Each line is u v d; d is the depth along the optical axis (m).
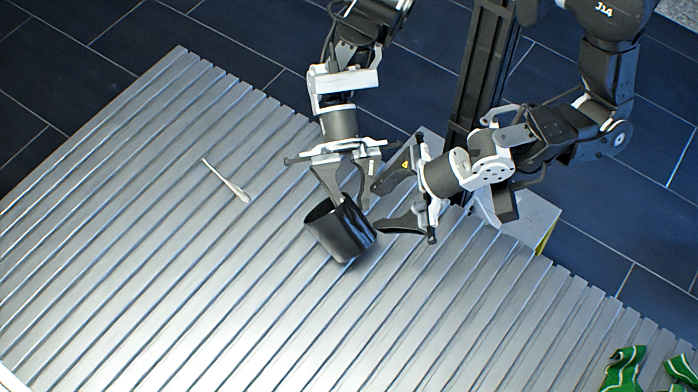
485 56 1.137
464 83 1.220
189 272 1.186
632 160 2.277
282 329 1.126
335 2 1.168
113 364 1.084
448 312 1.164
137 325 1.128
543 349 1.121
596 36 0.957
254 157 1.298
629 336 1.149
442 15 2.595
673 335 1.138
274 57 2.455
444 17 2.590
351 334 1.139
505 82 1.225
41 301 1.134
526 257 1.208
